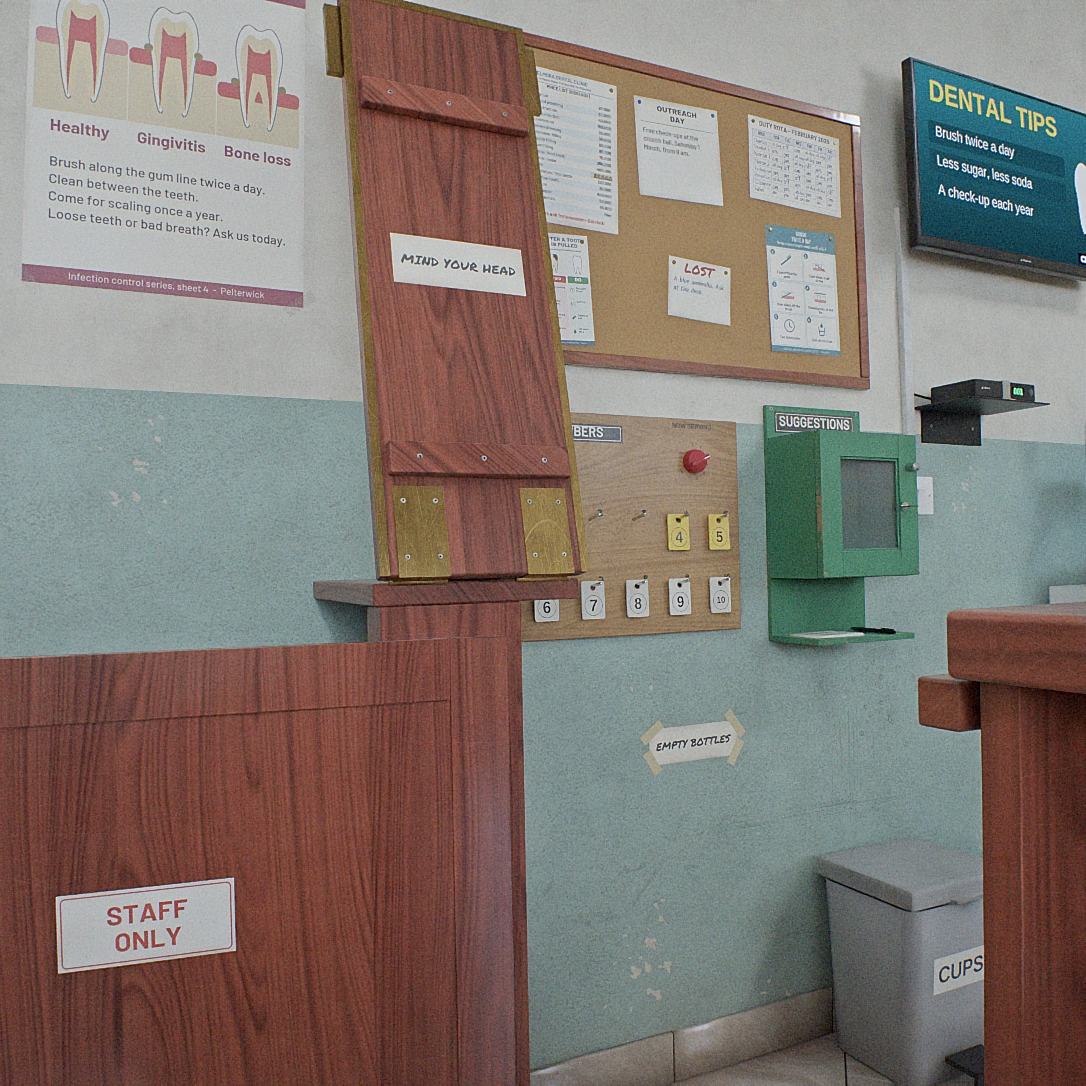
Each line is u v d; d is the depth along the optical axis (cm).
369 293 128.0
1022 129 221.8
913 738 213.4
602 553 177.9
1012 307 232.7
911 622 214.2
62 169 141.0
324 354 157.9
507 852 126.2
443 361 130.3
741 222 195.1
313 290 157.4
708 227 191.4
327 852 118.5
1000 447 229.0
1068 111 229.9
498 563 126.6
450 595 126.5
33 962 106.8
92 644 141.2
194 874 113.1
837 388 206.6
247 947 114.9
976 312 226.9
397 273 130.5
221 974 113.8
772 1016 192.6
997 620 38.4
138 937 110.7
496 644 126.5
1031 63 239.8
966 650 39.7
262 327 153.6
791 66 204.1
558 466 132.0
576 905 175.1
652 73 186.0
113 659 110.6
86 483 141.5
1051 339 238.9
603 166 180.9
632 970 179.9
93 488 141.9
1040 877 38.8
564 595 133.8
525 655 172.2
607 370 181.5
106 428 143.0
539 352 137.4
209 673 114.2
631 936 180.0
